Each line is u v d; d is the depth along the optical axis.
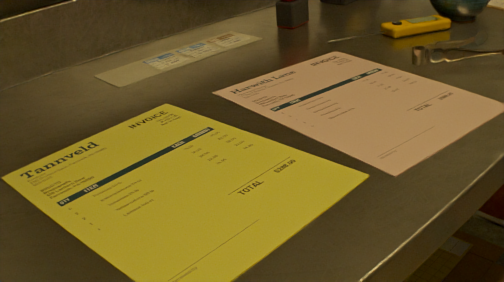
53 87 0.731
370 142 0.530
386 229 0.407
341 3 1.030
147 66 0.775
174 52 0.825
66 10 0.768
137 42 0.872
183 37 0.899
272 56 0.781
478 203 0.476
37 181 0.501
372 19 0.934
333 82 0.676
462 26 0.878
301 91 0.655
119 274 0.379
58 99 0.689
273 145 0.537
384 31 0.832
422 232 0.404
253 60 0.771
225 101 0.645
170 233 0.418
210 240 0.408
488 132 0.535
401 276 0.401
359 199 0.445
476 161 0.486
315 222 0.421
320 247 0.394
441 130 0.543
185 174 0.497
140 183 0.487
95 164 0.524
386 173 0.479
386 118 0.576
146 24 0.873
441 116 0.572
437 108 0.591
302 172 0.488
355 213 0.428
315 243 0.398
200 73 0.737
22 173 0.516
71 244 0.412
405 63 0.727
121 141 0.565
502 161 0.492
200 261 0.386
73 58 0.801
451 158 0.494
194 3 0.927
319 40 0.838
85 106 0.661
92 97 0.686
